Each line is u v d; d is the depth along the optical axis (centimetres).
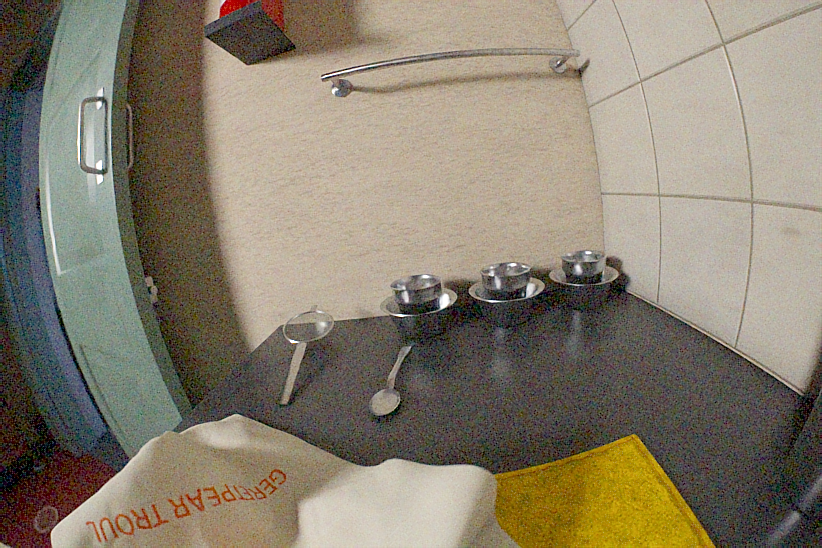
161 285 53.3
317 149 45.8
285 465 17.2
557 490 12.6
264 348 41.7
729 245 17.1
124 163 37.2
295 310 50.9
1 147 52.4
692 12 12.8
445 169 44.8
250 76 44.3
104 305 41.7
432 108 43.3
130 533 6.6
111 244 37.5
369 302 49.5
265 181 47.4
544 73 40.4
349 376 31.9
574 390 21.8
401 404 25.7
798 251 8.2
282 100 44.8
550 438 17.5
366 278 48.8
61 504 40.8
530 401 22.3
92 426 96.6
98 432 99.2
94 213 38.6
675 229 25.8
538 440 17.7
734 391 12.0
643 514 8.1
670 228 26.8
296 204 47.6
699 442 10.4
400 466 13.8
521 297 37.4
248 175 47.5
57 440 74.5
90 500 6.6
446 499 10.4
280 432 21.1
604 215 42.8
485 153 43.8
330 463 18.3
